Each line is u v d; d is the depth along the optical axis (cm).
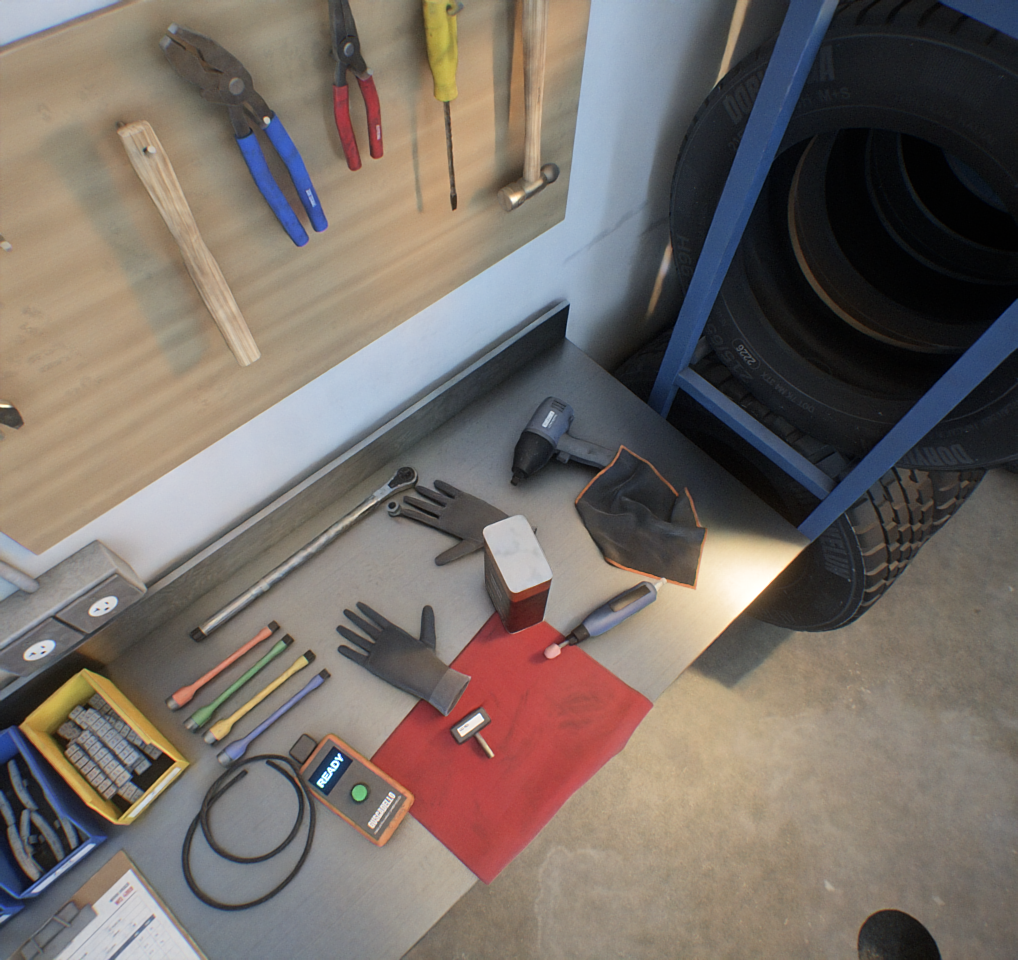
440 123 83.7
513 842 99.1
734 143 102.9
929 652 205.0
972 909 174.3
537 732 106.6
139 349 76.1
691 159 110.4
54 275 64.1
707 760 189.4
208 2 57.4
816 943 170.1
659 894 174.2
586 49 94.3
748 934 170.7
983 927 172.5
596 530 122.5
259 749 104.6
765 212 130.5
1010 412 95.8
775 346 124.3
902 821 183.4
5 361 66.5
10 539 83.5
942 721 195.7
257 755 104.2
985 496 230.3
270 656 110.1
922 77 79.2
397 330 108.3
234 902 95.3
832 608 154.7
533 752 105.2
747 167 96.8
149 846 98.3
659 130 120.9
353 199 82.5
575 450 126.2
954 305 139.0
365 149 78.7
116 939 92.7
